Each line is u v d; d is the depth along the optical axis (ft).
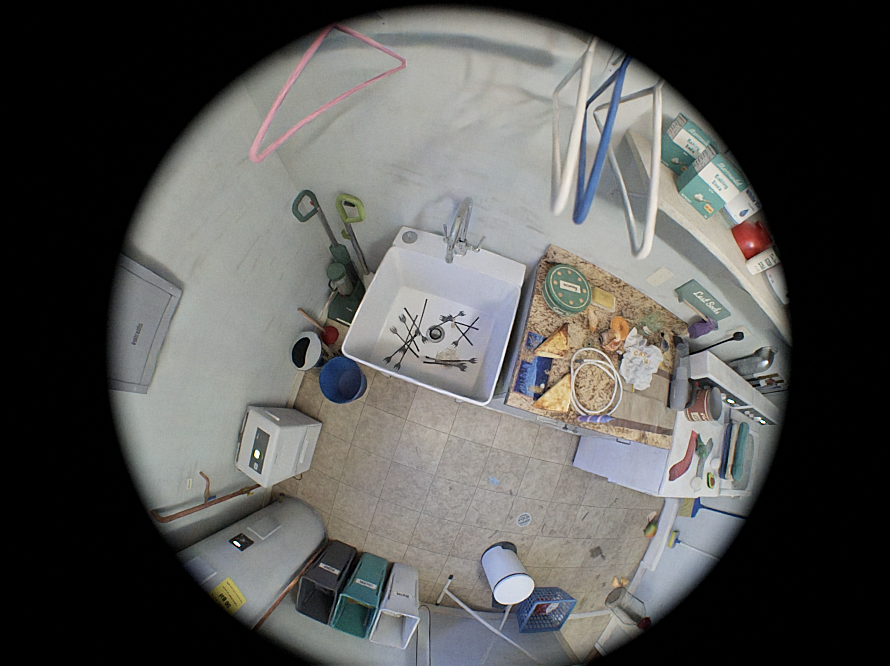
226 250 2.185
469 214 2.439
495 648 2.783
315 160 2.320
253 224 2.465
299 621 2.245
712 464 2.405
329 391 4.791
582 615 4.005
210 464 2.543
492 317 4.096
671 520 4.325
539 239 2.770
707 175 0.649
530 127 1.445
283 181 2.598
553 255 2.852
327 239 4.309
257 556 2.232
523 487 5.122
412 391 5.500
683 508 4.116
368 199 2.966
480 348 3.961
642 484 2.846
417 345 3.902
